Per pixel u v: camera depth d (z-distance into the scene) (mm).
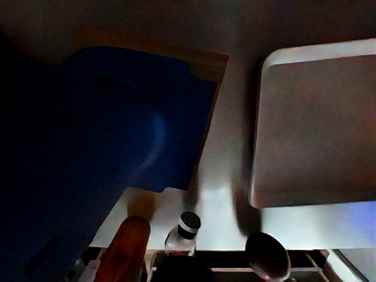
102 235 297
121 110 57
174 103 100
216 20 150
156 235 285
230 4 144
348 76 157
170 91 97
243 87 173
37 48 170
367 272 1074
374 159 193
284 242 271
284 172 209
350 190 208
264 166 207
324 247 271
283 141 191
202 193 237
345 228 249
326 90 165
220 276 1490
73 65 94
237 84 172
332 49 136
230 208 246
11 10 156
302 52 138
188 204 248
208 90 95
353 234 254
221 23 150
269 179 215
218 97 179
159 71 93
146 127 79
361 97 165
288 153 198
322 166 202
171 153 114
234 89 175
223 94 178
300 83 164
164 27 155
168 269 128
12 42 169
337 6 138
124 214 268
